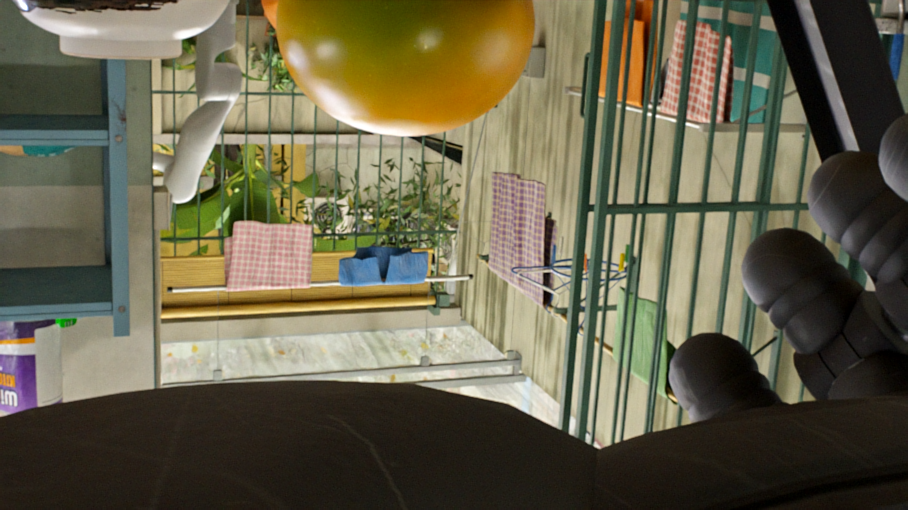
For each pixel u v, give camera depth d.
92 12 0.510
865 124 0.155
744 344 3.122
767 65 3.414
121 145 1.946
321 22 0.309
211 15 0.547
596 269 2.789
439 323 6.477
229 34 2.634
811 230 3.428
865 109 0.155
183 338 5.984
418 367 5.489
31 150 2.004
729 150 3.836
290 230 5.088
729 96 3.445
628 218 4.536
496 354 13.258
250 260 5.067
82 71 2.219
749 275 0.143
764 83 3.430
